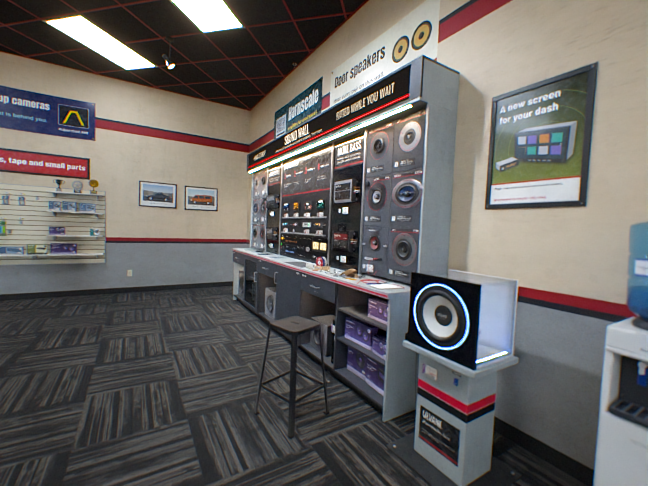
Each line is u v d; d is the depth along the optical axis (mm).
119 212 5426
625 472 1235
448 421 1654
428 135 2169
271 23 3662
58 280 5051
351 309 2592
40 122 4807
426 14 2573
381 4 3057
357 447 1861
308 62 4337
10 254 4592
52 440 1818
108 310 4438
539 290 1847
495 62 2084
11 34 4101
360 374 2526
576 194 1692
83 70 5023
